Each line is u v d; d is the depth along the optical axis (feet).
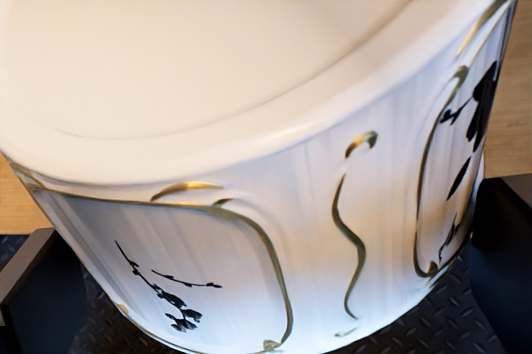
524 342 0.293
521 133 0.893
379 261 0.300
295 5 0.244
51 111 0.278
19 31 0.319
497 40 0.246
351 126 0.218
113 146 0.246
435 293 2.709
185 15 0.270
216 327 0.353
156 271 0.311
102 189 0.251
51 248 0.386
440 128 0.251
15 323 0.328
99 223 0.289
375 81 0.209
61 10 0.312
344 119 0.213
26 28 0.318
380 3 0.227
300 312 0.322
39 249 0.382
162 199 0.244
